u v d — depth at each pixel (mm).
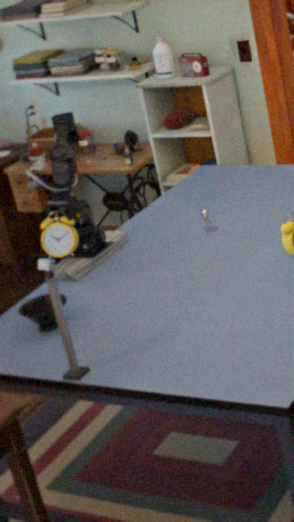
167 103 5029
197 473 3596
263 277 3293
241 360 2780
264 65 4834
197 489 3504
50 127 5480
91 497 3555
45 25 5336
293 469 2598
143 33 5086
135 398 2730
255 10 4738
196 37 4961
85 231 3621
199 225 3854
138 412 4067
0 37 5503
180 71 4947
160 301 3243
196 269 3447
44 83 5495
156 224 3943
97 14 4846
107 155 5163
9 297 5448
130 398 2753
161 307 3197
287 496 3385
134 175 5313
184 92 5053
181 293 3276
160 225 3924
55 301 2758
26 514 2534
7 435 2433
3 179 5361
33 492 2508
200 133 4770
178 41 5015
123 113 5341
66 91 5450
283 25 4829
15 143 5690
